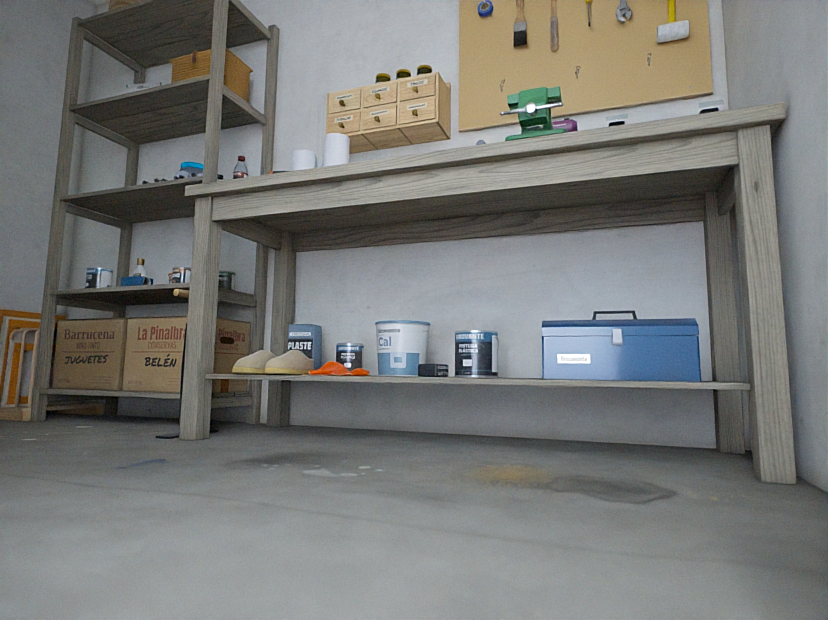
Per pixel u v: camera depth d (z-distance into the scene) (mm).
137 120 2540
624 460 1456
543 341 1557
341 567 636
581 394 1887
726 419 1633
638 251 1880
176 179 2159
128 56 2758
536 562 662
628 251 1892
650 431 1795
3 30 2604
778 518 882
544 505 948
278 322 2251
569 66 2021
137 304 2654
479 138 2145
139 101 2359
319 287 2322
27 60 2709
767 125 1266
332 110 2205
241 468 1262
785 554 704
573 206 1907
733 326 1657
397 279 2195
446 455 1502
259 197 1787
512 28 2122
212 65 2165
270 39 2537
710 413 1740
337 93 2212
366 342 2209
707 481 1183
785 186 1282
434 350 2100
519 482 1144
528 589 579
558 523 835
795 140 1204
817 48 1065
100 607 521
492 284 2051
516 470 1285
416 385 2109
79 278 2855
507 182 1489
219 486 1066
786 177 1272
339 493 1019
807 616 523
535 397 1942
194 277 1826
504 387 1986
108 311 2627
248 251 2482
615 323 1519
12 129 2630
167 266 2646
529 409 1944
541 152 1445
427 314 2130
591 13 2017
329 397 2238
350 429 2134
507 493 1038
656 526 826
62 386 2310
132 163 2771
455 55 2230
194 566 633
